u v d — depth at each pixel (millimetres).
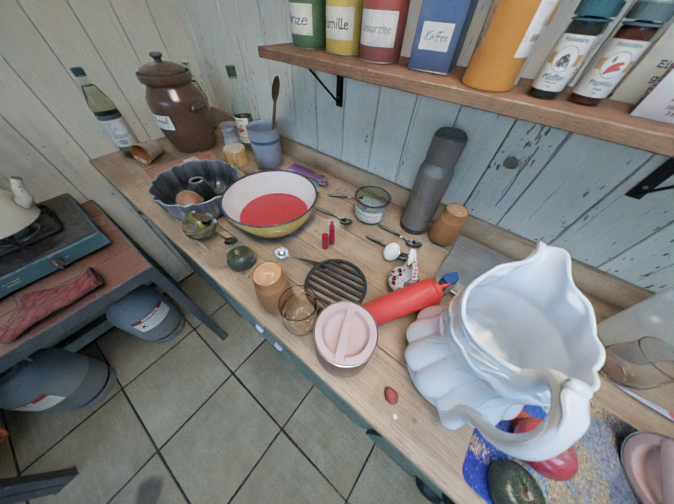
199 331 1333
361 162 797
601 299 562
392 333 486
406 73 404
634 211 447
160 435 1017
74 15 714
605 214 478
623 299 532
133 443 995
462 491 332
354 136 750
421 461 352
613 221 476
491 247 662
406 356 389
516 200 577
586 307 254
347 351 387
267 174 709
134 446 989
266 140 817
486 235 649
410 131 627
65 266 735
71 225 754
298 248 635
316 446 1016
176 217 676
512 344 381
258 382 1173
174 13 892
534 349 323
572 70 299
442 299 546
